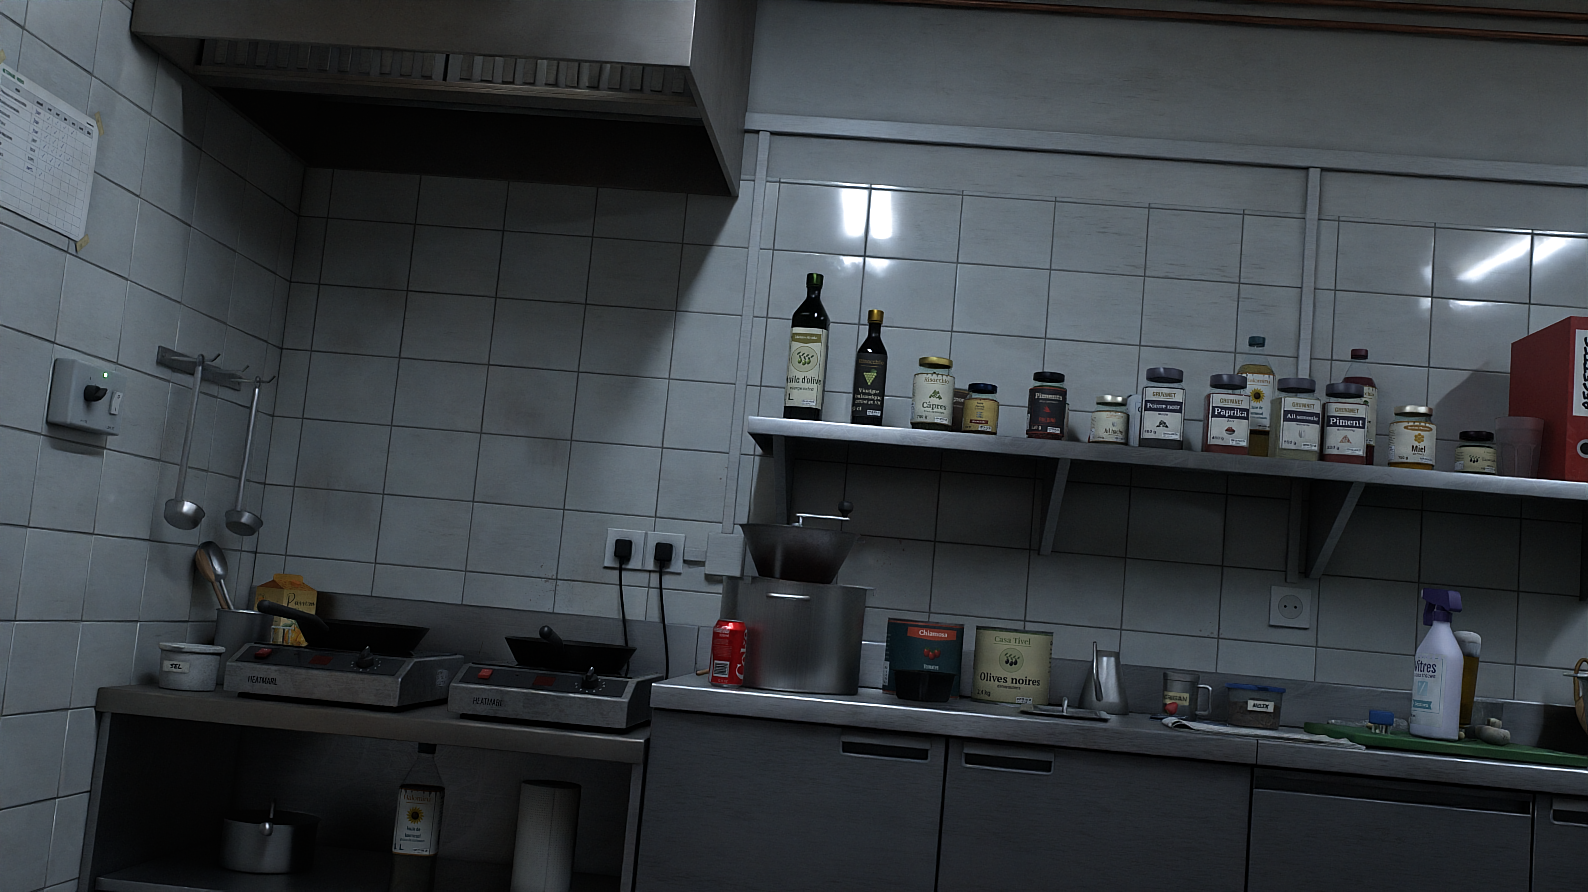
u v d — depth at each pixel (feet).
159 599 9.663
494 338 11.107
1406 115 10.851
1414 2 10.938
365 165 11.259
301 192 11.404
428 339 11.138
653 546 10.831
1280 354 10.722
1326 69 10.926
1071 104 11.019
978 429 9.868
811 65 11.179
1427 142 10.820
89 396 8.339
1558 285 10.649
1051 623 10.625
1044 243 10.919
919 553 10.732
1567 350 9.546
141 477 9.312
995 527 10.718
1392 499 10.561
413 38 8.619
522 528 10.937
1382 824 8.502
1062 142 10.932
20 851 8.333
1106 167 10.951
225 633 10.009
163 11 8.736
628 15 8.551
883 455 10.826
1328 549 10.155
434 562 10.951
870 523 10.778
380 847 10.704
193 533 10.055
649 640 10.742
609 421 10.983
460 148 11.226
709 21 9.061
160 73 9.145
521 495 10.965
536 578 10.894
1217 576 10.581
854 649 9.365
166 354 9.456
